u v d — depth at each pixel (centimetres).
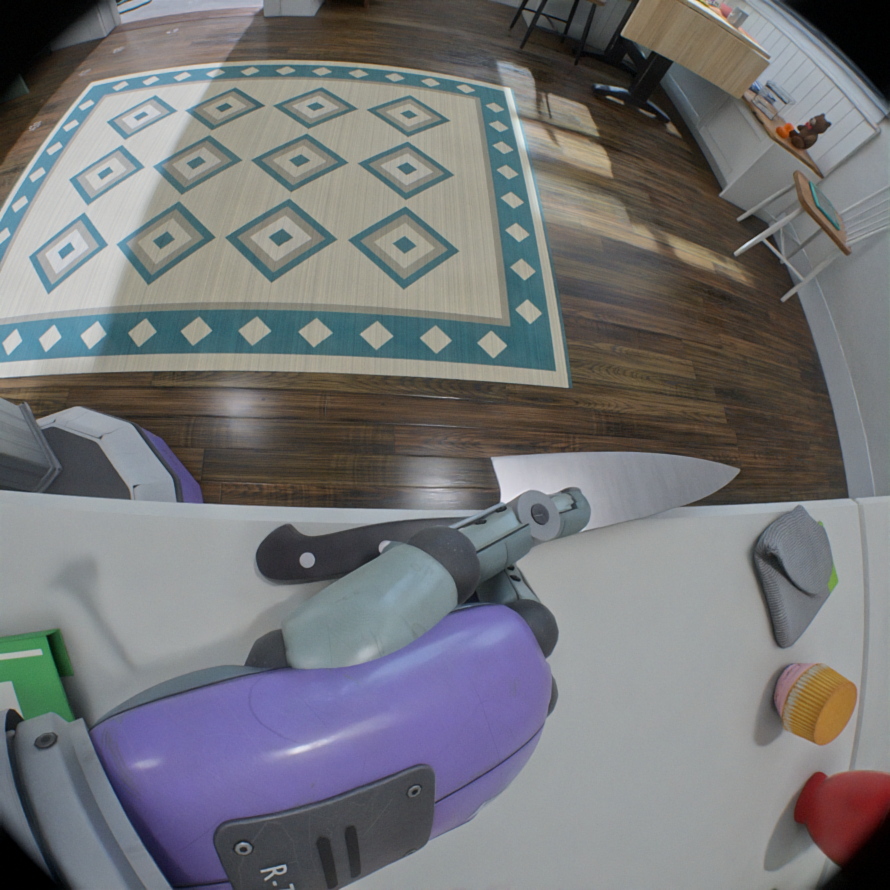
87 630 14.8
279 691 5.6
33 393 77.2
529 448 103.8
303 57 125.0
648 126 166.1
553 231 124.5
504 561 10.1
